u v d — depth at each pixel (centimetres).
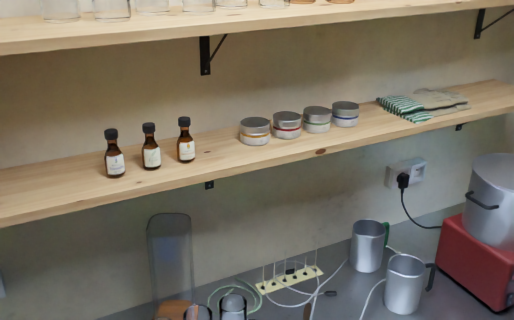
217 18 96.2
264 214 143.2
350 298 138.4
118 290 130.5
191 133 122.2
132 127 114.6
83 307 127.7
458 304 136.9
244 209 139.1
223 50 117.5
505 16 156.6
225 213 136.7
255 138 115.3
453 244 141.1
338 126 127.5
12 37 80.4
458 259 140.4
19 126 103.3
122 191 97.4
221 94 121.8
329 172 148.4
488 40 157.4
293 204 146.8
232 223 139.1
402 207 170.3
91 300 127.9
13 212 90.0
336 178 150.7
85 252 121.7
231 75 121.0
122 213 122.2
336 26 129.3
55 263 119.2
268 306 135.2
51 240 116.4
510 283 128.7
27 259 115.6
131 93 111.4
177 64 113.6
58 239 117.1
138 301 134.9
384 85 144.8
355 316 132.3
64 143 108.9
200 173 104.2
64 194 95.9
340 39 131.4
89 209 117.8
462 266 139.6
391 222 170.8
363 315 132.7
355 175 153.9
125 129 114.1
